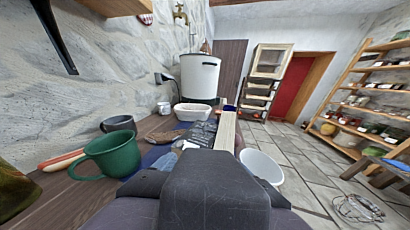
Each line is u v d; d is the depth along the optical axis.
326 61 1.958
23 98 0.208
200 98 0.712
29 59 0.207
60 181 0.214
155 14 0.514
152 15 0.497
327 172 1.212
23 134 0.214
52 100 0.245
